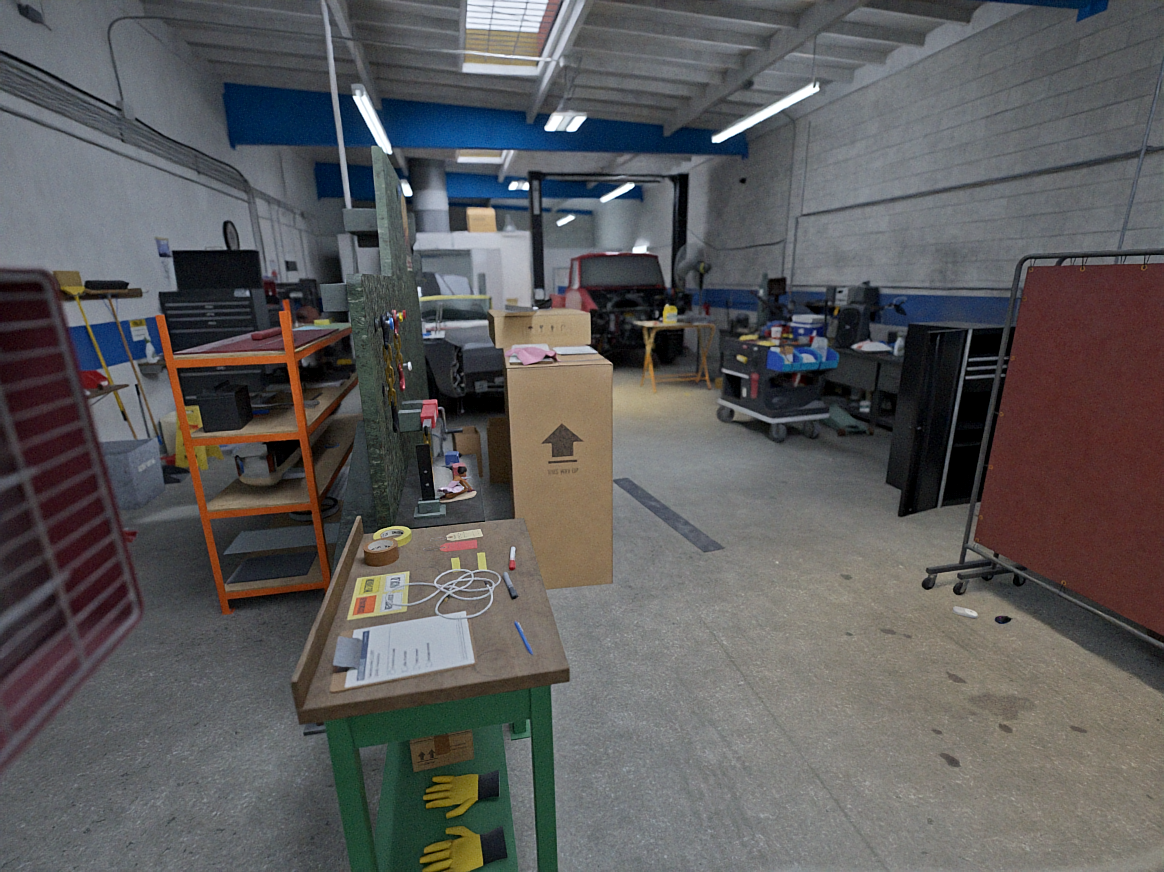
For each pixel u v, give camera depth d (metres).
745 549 3.716
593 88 8.532
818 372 6.122
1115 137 4.693
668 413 7.441
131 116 5.861
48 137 4.687
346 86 8.437
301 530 3.814
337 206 16.925
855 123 7.615
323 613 1.379
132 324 5.686
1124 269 2.319
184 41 7.289
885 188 7.185
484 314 10.202
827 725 2.257
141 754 2.189
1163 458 2.240
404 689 1.215
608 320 10.330
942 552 3.620
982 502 3.044
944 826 1.837
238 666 2.683
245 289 6.593
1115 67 4.655
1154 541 2.290
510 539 1.905
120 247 5.589
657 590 3.254
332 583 1.514
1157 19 4.362
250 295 6.386
